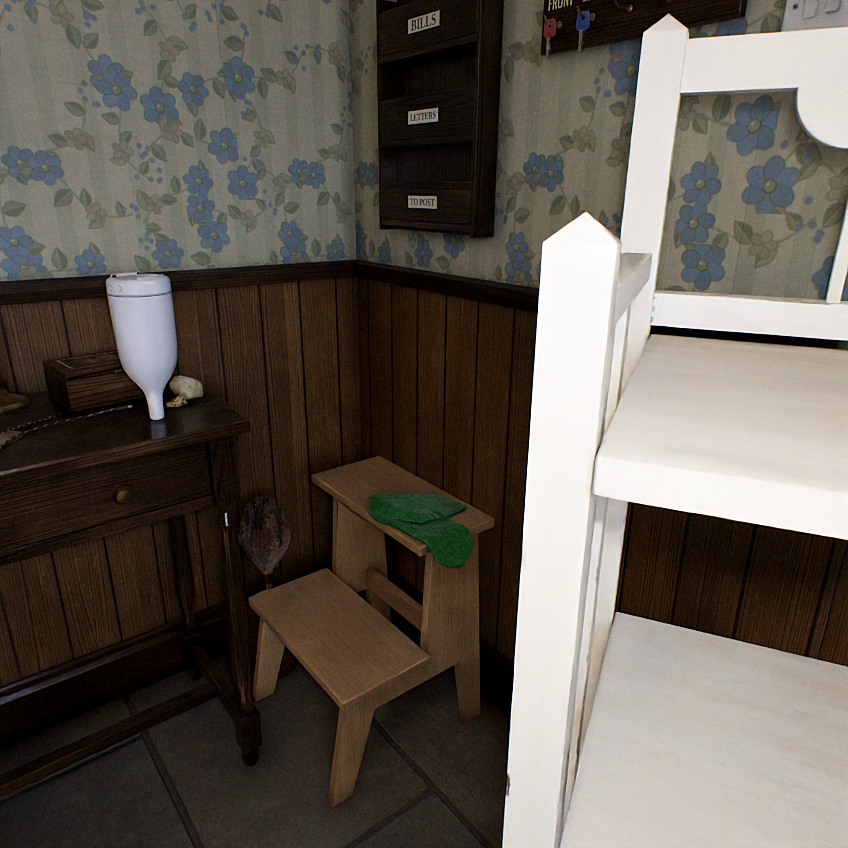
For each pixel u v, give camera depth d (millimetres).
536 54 1049
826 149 760
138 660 1494
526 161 1109
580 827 426
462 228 1187
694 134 876
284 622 1354
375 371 1616
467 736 1395
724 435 321
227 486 1104
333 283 1559
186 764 1322
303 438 1626
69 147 1158
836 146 448
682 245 921
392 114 1277
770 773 468
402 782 1286
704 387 400
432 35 1147
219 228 1357
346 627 1341
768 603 929
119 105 1187
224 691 1368
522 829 385
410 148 1319
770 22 779
